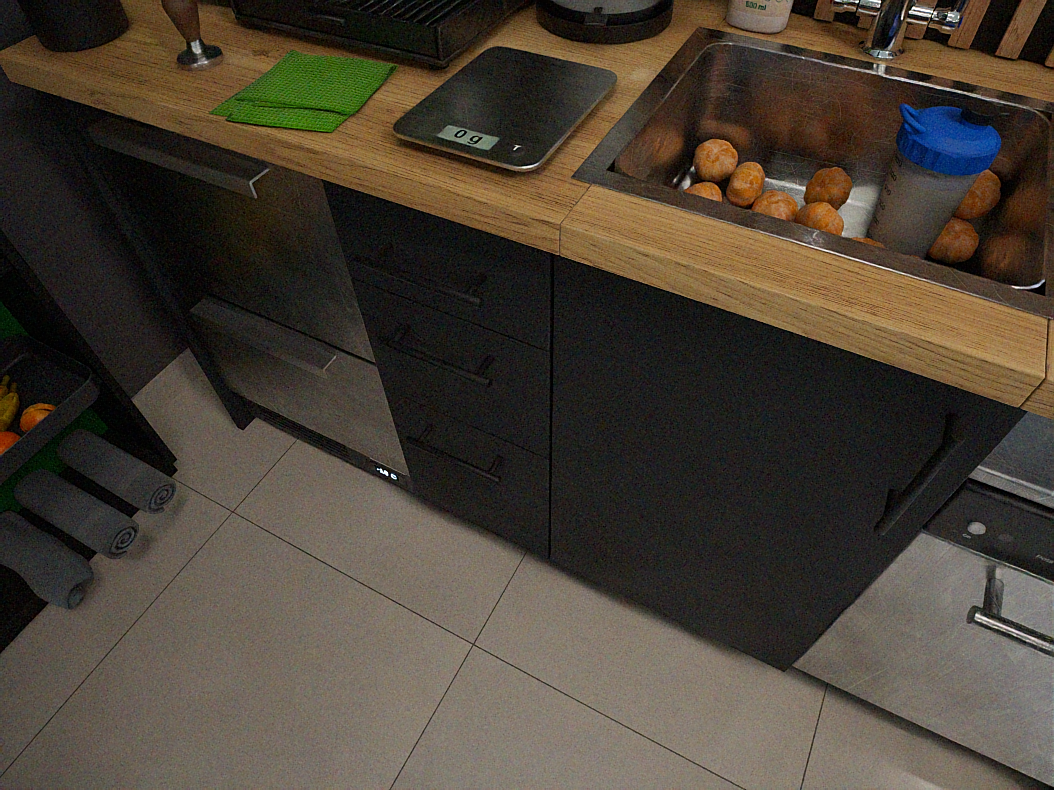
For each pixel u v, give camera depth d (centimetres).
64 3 80.4
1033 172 69.0
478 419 97.9
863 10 77.7
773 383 65.0
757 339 62.1
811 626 94.7
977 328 51.3
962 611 78.1
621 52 81.4
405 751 112.2
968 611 70.6
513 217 62.4
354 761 111.3
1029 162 72.0
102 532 122.8
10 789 108.6
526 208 61.7
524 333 78.2
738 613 102.4
